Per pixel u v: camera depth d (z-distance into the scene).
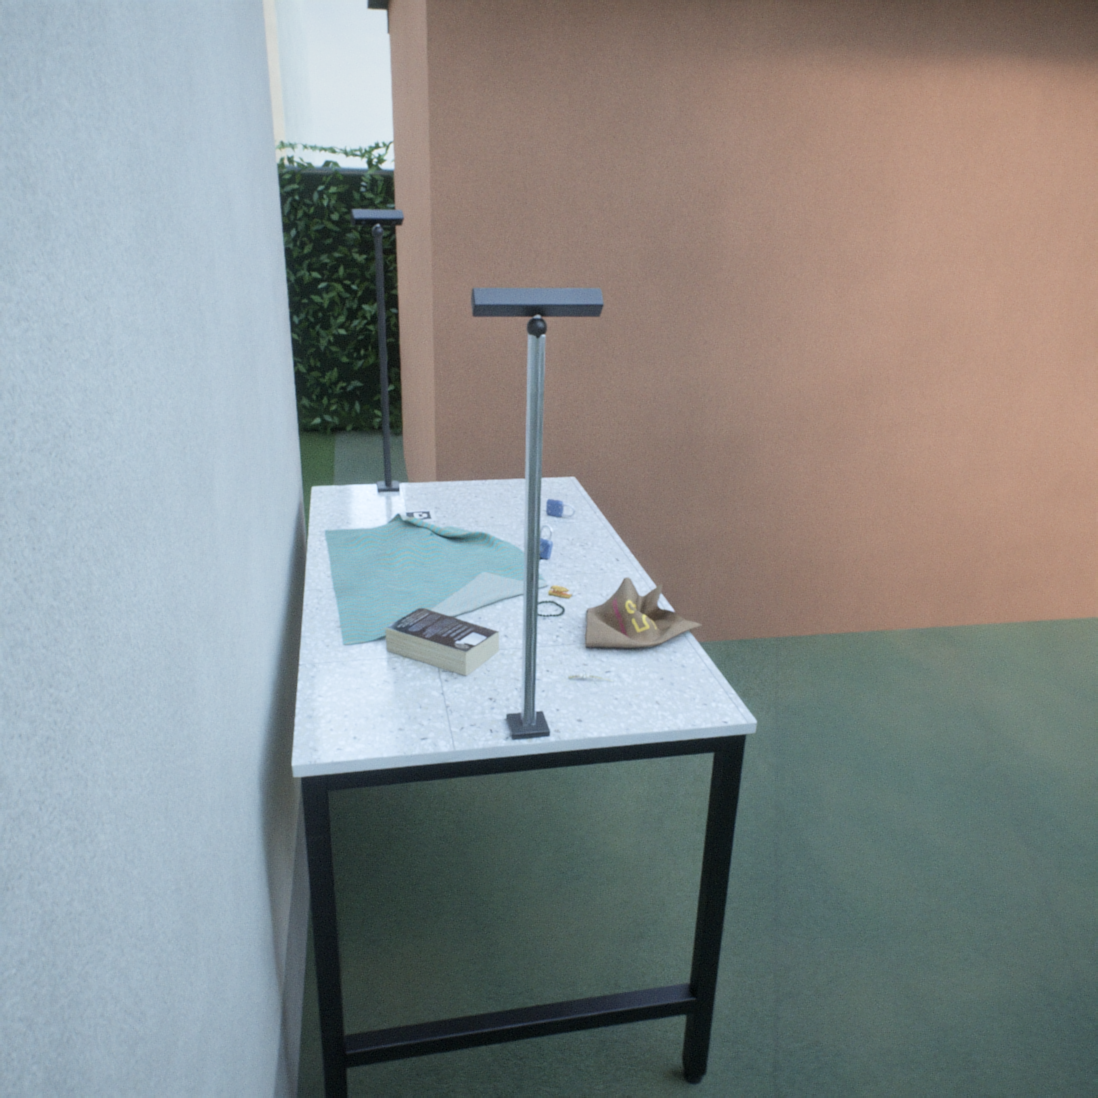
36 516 0.529
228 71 1.491
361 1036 1.650
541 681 1.619
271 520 1.779
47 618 0.539
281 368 2.164
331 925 1.514
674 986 1.765
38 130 0.570
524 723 1.468
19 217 0.529
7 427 0.494
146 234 0.843
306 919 2.147
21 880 0.486
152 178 0.881
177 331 0.959
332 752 1.412
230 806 1.153
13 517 0.496
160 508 0.840
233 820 1.172
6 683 0.477
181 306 0.988
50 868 0.528
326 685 1.589
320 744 1.430
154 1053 0.744
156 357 0.855
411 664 1.662
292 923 1.828
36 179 0.561
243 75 1.703
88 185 0.669
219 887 1.055
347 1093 1.660
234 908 1.154
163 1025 0.776
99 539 0.648
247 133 1.714
